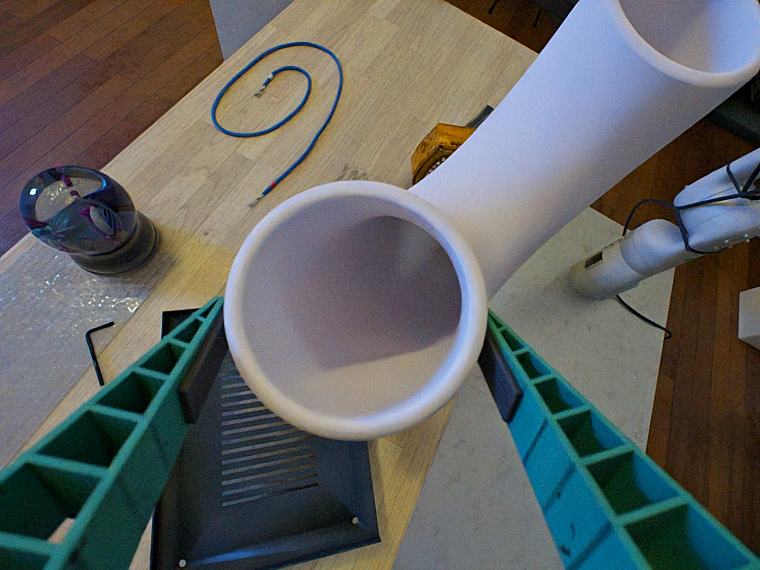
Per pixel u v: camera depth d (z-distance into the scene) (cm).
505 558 56.4
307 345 12.0
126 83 141.5
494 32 81.4
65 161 125.1
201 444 37.9
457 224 12.5
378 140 62.9
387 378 12.2
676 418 139.8
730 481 135.0
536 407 7.1
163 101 142.1
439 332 15.1
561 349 72.0
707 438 139.5
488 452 61.7
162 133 54.5
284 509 37.3
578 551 5.7
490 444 62.3
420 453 45.9
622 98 12.1
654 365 75.3
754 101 222.9
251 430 39.3
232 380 40.7
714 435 140.7
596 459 6.0
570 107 13.1
